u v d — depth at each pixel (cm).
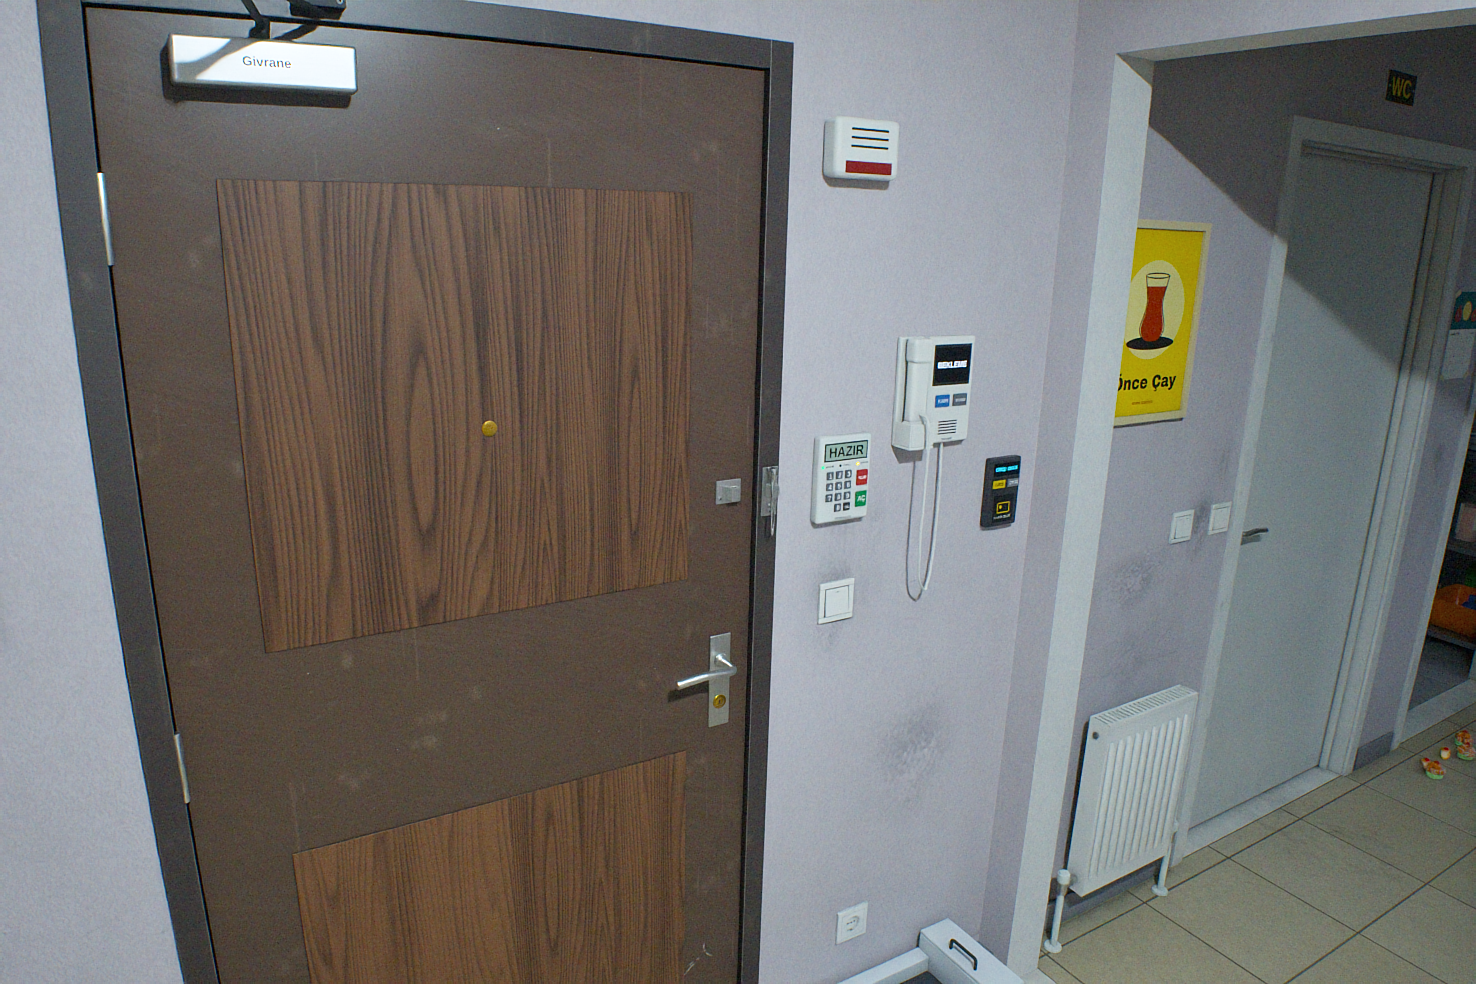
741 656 183.9
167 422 125.5
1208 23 165.1
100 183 114.1
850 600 193.4
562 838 172.9
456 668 155.0
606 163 147.4
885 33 166.8
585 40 139.9
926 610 206.3
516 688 161.3
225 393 128.3
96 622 126.7
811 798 202.6
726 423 169.7
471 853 164.2
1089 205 191.9
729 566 177.4
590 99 143.7
